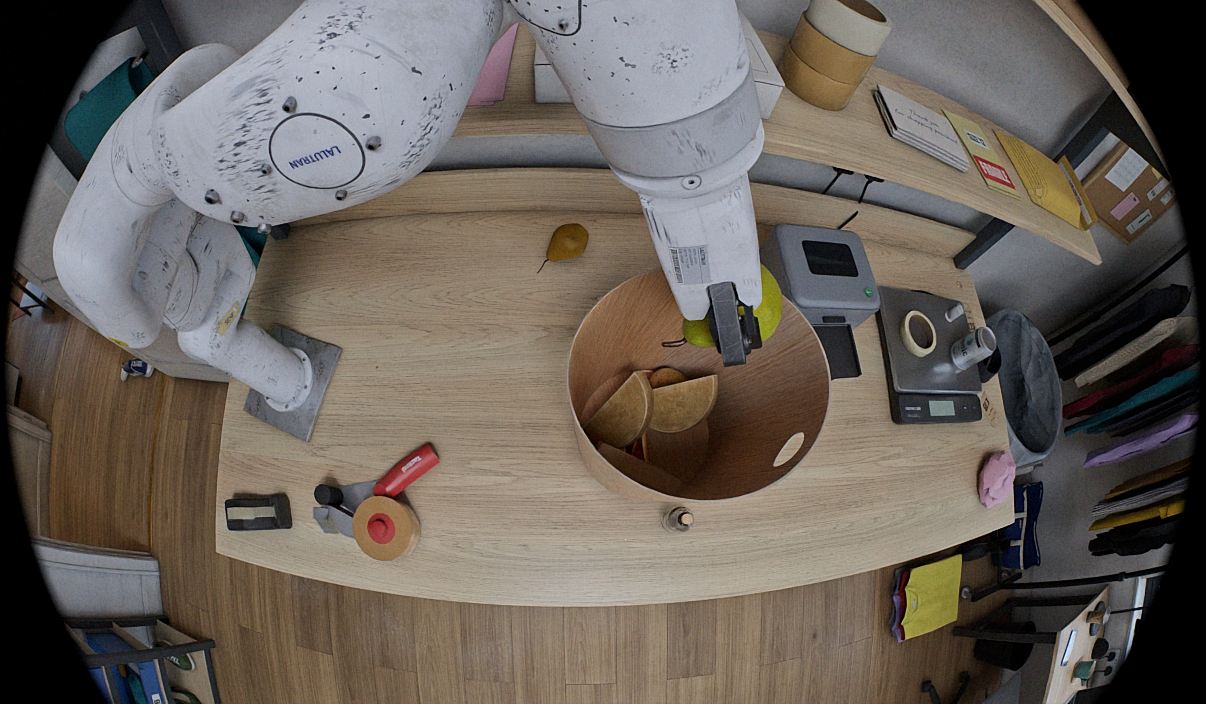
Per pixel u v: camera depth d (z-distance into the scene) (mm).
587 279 862
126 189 140
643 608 1488
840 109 449
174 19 289
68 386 1414
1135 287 748
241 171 101
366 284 827
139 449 1421
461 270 850
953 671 1388
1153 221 528
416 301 823
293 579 1382
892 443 805
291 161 101
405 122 101
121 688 613
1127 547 607
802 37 386
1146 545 505
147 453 1425
